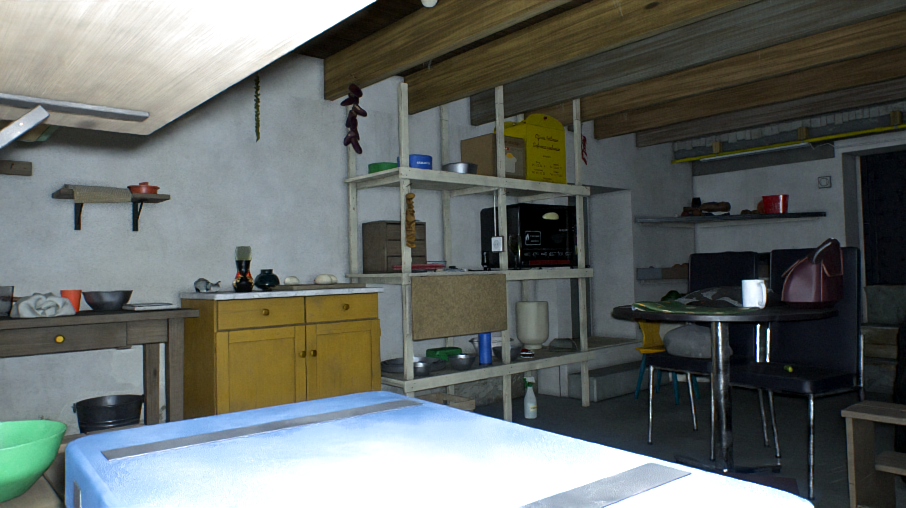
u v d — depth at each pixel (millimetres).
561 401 4519
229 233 3349
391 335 3990
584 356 4306
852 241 5197
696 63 3245
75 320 2428
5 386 2694
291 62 3625
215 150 3320
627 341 5203
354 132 3439
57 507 806
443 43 2929
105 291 2912
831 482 2732
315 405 679
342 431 565
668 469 435
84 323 2448
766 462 3027
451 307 3503
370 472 447
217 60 475
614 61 3604
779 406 4198
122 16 391
